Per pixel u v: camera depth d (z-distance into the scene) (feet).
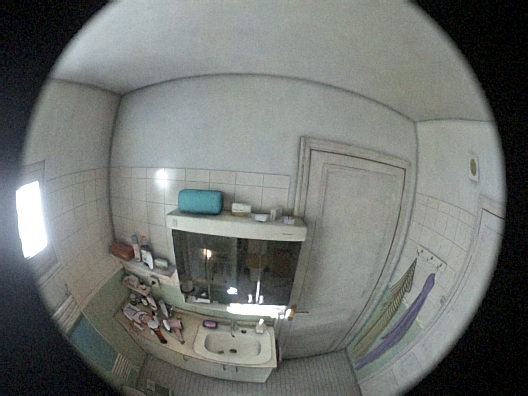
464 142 0.951
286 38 1.686
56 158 0.884
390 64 1.412
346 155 3.345
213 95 3.103
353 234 3.620
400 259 3.663
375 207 3.530
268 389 2.569
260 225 2.827
